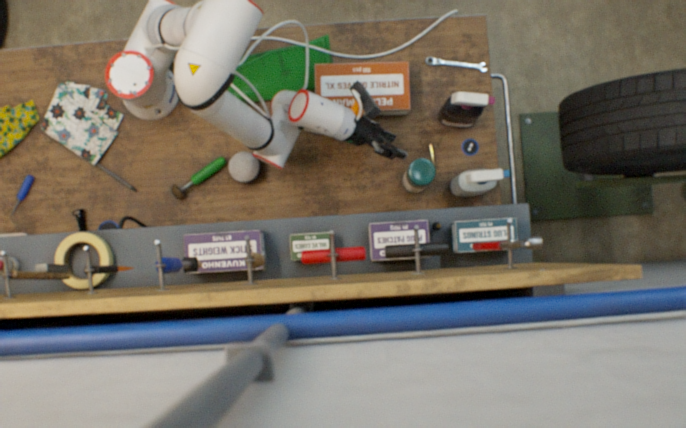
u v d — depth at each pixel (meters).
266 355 0.546
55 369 0.686
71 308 0.998
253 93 2.073
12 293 1.623
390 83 2.022
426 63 2.095
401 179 2.083
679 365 0.492
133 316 1.461
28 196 2.094
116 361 0.727
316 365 0.621
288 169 2.088
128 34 3.024
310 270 1.618
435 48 2.098
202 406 0.343
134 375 0.621
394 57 2.098
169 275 1.621
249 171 2.037
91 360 0.746
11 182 2.096
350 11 3.017
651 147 1.856
